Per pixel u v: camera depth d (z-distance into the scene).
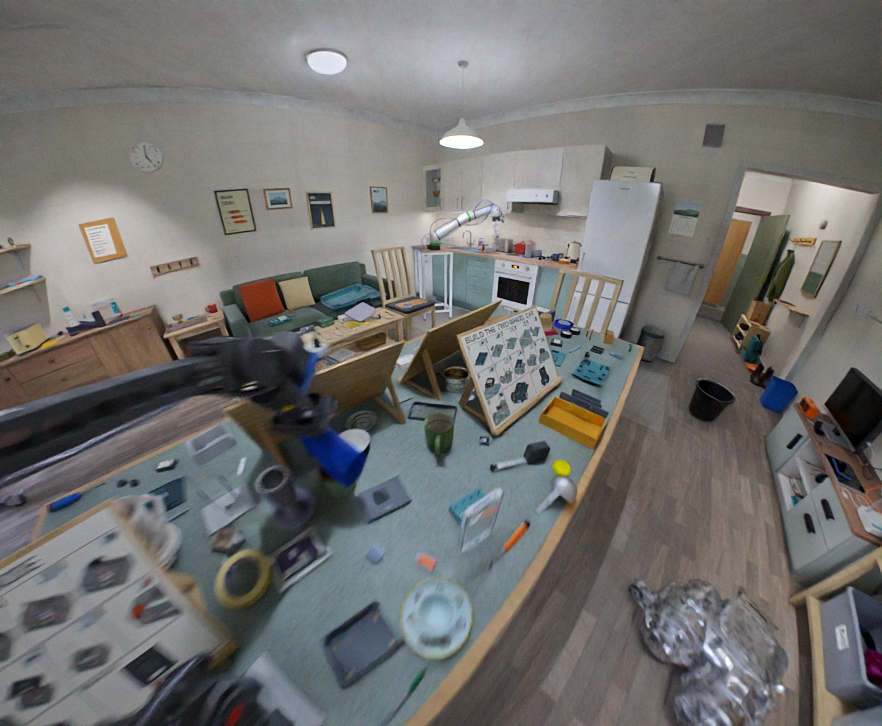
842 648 0.345
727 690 0.383
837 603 0.460
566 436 0.749
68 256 1.305
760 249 2.922
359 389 0.755
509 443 0.730
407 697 0.264
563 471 0.625
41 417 0.087
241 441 0.699
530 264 2.867
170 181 1.703
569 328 1.474
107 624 0.185
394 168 3.327
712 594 0.654
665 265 2.338
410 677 0.291
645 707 0.512
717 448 1.505
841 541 0.554
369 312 2.439
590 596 0.873
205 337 2.444
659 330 2.456
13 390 1.019
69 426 0.115
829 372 1.297
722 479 1.283
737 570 0.833
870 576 0.454
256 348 0.280
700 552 0.948
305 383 0.419
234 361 0.262
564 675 0.645
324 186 2.783
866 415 0.745
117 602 0.204
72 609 0.163
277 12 0.946
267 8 0.896
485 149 3.169
